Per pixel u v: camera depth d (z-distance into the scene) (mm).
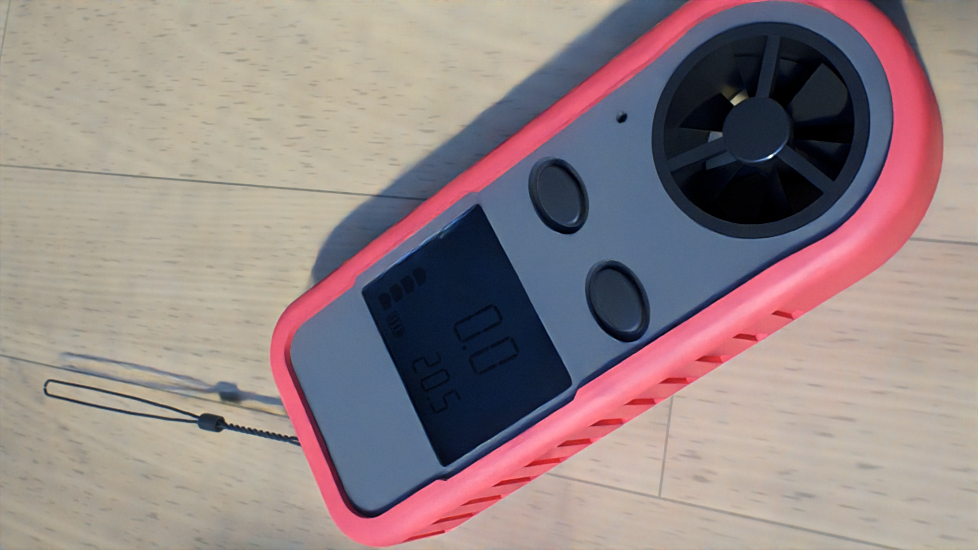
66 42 237
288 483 193
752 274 139
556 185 154
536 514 169
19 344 232
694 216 143
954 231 144
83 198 228
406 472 160
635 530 161
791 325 153
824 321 151
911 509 143
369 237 191
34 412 227
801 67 151
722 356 154
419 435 160
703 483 157
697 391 159
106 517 213
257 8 211
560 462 164
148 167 220
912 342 145
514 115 180
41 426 226
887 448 145
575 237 152
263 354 199
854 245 132
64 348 225
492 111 182
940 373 143
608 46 173
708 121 151
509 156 157
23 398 229
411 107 190
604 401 145
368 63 196
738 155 141
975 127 145
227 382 203
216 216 209
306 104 202
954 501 140
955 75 147
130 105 225
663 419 161
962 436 141
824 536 148
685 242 144
